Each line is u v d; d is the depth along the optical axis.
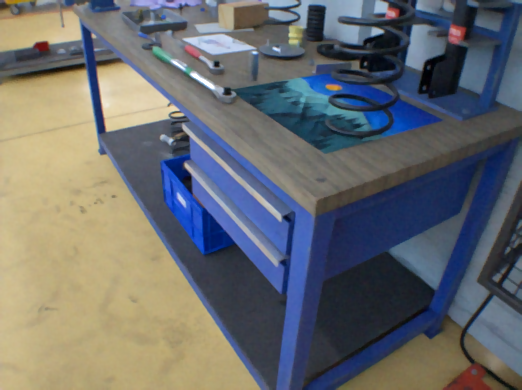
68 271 1.663
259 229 0.910
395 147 0.826
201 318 1.505
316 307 0.874
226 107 0.960
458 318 1.426
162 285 1.632
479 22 1.087
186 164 1.149
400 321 1.348
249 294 1.431
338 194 0.685
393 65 1.109
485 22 1.072
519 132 0.980
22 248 1.760
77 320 1.459
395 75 0.762
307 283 0.807
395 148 0.822
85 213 1.996
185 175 1.829
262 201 0.823
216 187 1.051
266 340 1.273
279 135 0.848
